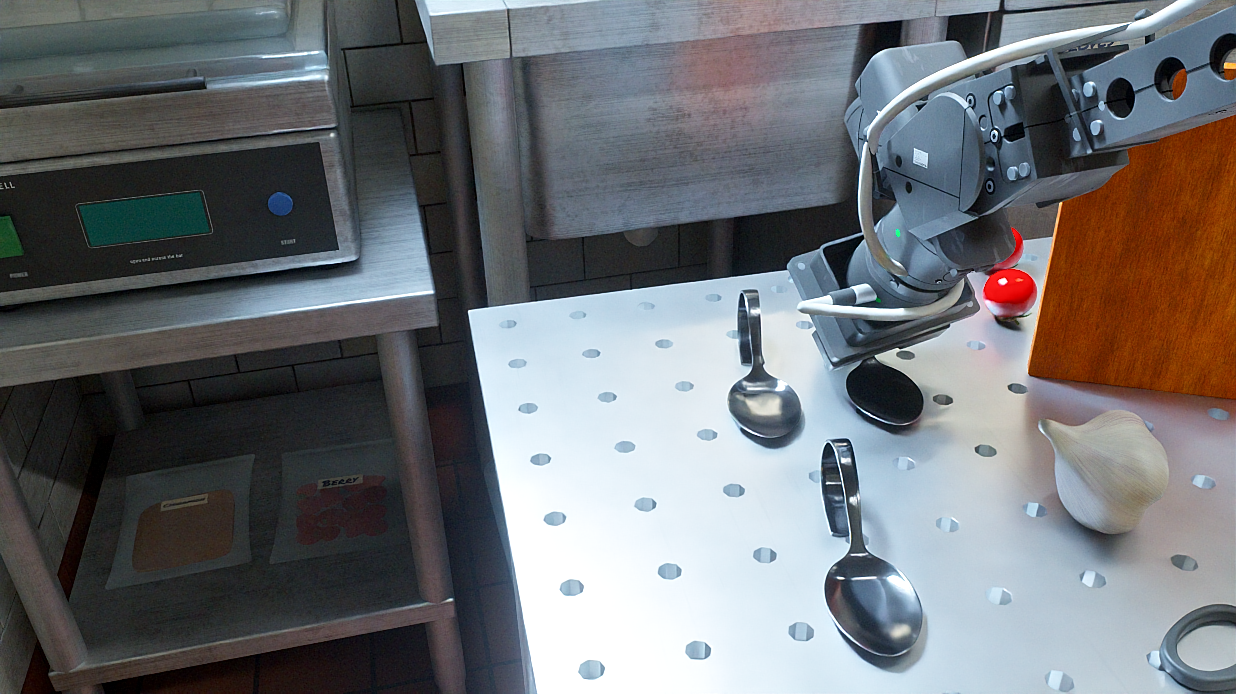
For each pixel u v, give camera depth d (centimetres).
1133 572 53.8
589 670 50.5
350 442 153.7
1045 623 51.1
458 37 82.5
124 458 152.1
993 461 61.8
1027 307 73.4
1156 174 60.6
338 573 130.7
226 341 100.4
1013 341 72.8
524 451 64.0
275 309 100.7
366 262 108.4
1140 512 53.7
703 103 97.8
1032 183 46.6
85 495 154.5
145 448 154.0
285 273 106.9
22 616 125.8
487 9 82.0
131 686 142.5
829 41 97.4
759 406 66.9
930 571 54.3
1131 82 41.9
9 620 122.0
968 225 56.7
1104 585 53.1
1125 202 61.9
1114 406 66.0
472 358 165.4
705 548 56.3
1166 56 39.9
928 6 90.0
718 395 68.4
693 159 100.6
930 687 48.1
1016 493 59.3
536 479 61.7
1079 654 49.5
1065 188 48.7
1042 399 66.9
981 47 95.6
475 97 88.3
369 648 146.8
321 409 161.1
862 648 50.2
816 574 54.4
